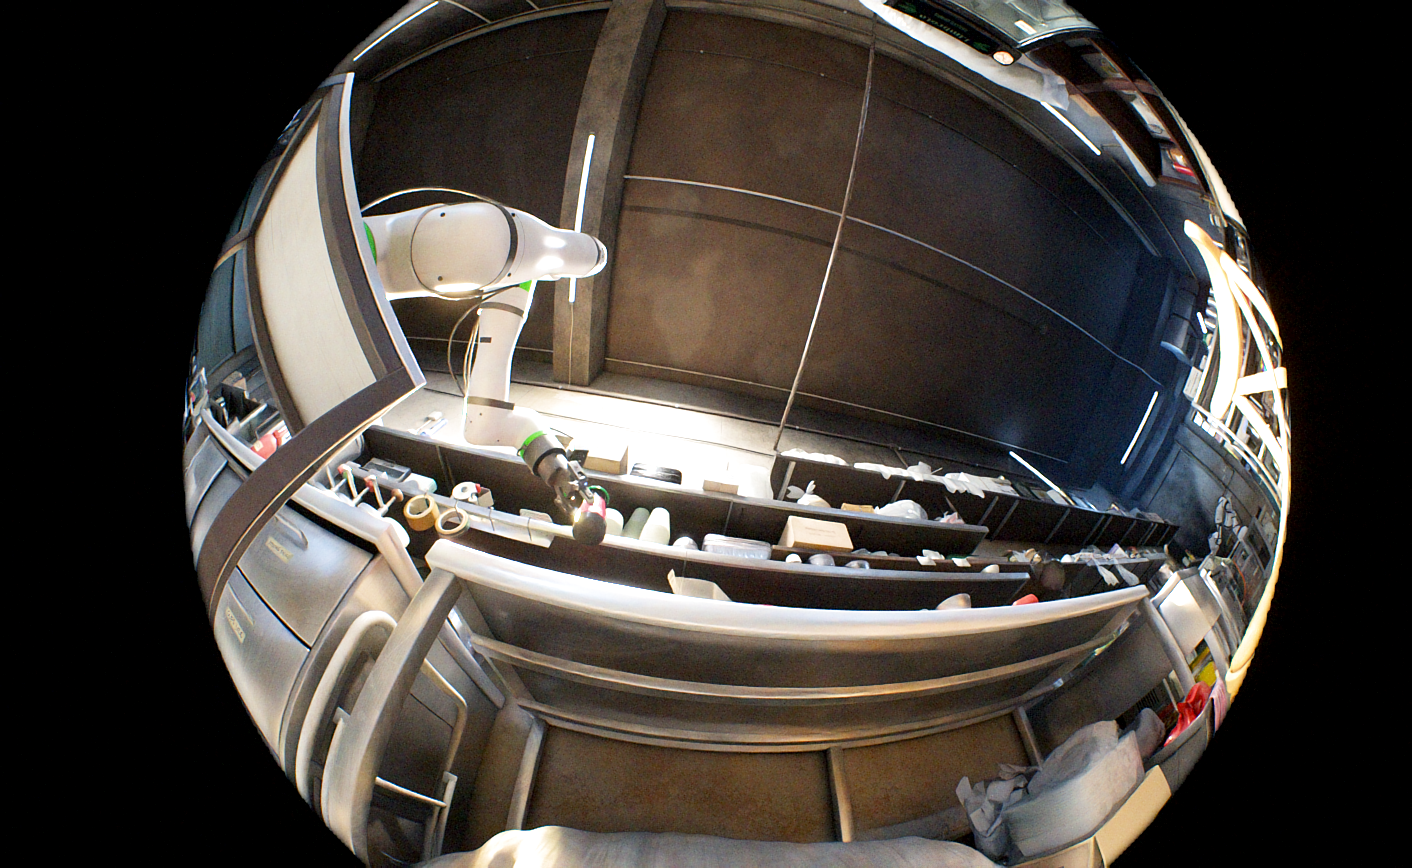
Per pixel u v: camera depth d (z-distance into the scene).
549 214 2.160
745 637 0.475
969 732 0.840
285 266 0.151
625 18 1.125
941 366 2.849
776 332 2.724
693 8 1.270
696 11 1.310
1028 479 2.875
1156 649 0.453
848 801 0.626
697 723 0.709
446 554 0.366
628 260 2.402
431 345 2.621
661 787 0.648
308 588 0.240
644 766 0.688
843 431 2.777
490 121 1.650
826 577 0.977
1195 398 0.936
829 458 1.650
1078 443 3.261
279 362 0.212
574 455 0.860
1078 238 2.069
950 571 1.134
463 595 0.423
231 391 0.822
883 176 2.054
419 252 0.299
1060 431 3.193
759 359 2.840
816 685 0.585
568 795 0.563
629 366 2.850
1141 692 0.439
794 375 2.913
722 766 0.728
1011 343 2.698
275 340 0.194
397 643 0.250
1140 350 2.302
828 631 0.413
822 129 1.889
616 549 0.909
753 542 1.033
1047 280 2.344
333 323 0.207
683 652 0.501
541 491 1.157
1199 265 1.129
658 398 2.594
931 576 1.004
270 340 0.191
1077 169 1.614
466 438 0.670
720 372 2.895
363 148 1.361
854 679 0.580
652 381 2.857
